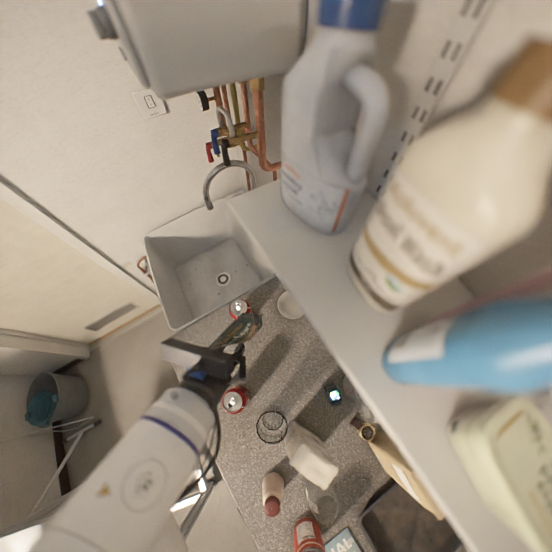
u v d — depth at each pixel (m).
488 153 0.077
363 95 0.140
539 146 0.065
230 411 0.446
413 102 0.207
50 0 0.282
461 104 0.168
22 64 0.323
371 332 0.226
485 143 0.077
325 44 0.124
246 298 0.702
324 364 0.597
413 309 0.239
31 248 0.693
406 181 0.124
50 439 1.027
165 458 0.176
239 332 0.385
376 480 0.437
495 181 0.080
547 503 0.099
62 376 1.144
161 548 0.177
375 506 0.407
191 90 0.249
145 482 0.152
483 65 0.137
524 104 0.059
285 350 0.619
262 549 0.368
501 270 0.210
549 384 0.070
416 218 0.128
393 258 0.166
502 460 0.115
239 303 0.566
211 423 0.252
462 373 0.106
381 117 0.146
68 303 1.023
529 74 0.054
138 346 1.443
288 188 0.280
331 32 0.117
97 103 0.459
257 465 0.463
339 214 0.247
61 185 0.552
